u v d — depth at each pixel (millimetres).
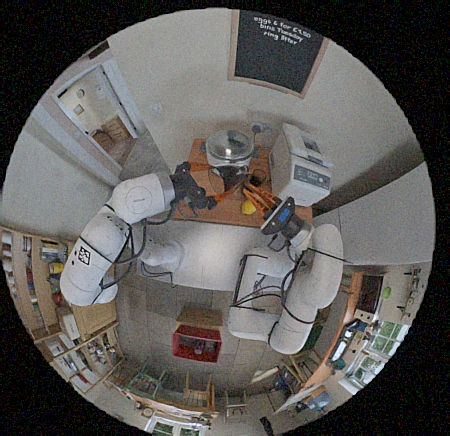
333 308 1101
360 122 211
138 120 1594
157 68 213
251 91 375
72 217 891
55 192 549
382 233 357
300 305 175
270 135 663
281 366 1079
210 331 962
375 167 407
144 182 169
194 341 956
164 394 702
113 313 1161
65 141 412
